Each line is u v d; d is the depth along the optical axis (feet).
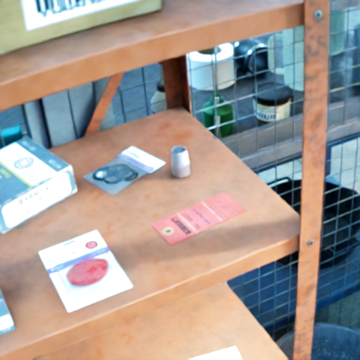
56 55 2.149
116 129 4.020
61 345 2.849
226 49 6.579
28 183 3.359
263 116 6.006
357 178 10.263
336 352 6.212
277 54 7.205
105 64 2.170
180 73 4.039
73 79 2.147
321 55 2.543
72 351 4.251
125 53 2.180
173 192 3.483
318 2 2.379
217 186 3.494
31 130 3.886
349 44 7.347
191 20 2.285
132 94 6.697
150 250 3.150
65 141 4.012
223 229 3.226
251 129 5.447
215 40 2.311
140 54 2.209
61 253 3.177
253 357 4.110
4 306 2.716
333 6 5.215
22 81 2.062
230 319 4.368
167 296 2.979
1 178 3.419
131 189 3.532
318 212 3.090
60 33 2.251
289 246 3.171
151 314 4.454
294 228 3.193
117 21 2.336
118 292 2.953
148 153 3.785
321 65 2.574
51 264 3.122
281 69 6.531
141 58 2.220
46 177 3.385
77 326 2.827
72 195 3.535
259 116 6.044
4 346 2.750
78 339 2.876
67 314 2.872
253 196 3.407
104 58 2.154
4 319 2.756
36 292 2.990
